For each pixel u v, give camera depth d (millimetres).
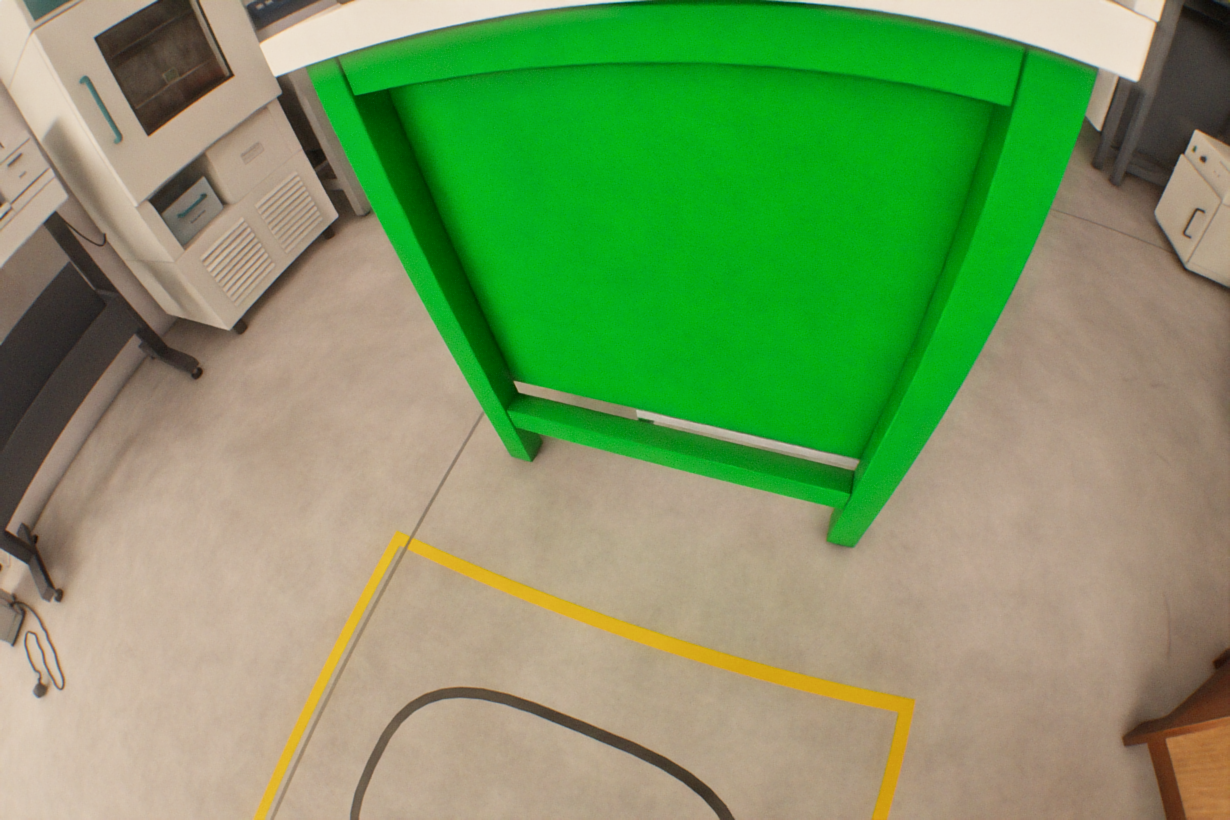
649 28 285
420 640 787
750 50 275
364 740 685
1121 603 598
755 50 274
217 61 1111
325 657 779
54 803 528
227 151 1166
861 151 341
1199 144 839
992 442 840
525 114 423
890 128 316
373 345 1260
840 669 669
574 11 289
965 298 350
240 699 733
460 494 953
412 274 604
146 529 1006
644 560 826
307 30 324
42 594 824
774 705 656
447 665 756
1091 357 907
